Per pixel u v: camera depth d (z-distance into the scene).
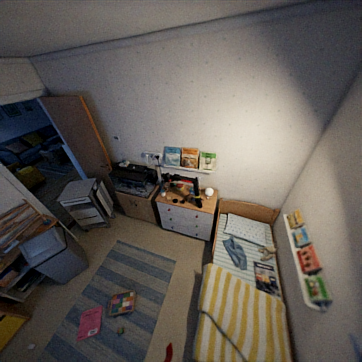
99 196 2.227
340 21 0.897
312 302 1.010
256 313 1.309
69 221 2.831
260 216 2.044
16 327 1.607
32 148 4.854
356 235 0.825
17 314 1.610
